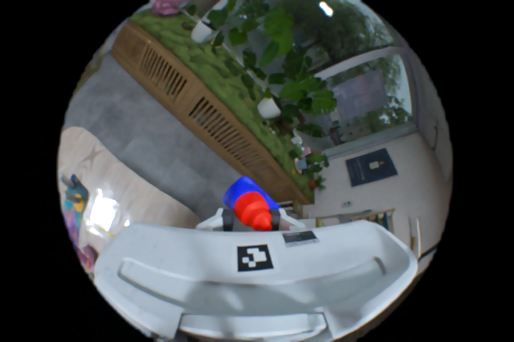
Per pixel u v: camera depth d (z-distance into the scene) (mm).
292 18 711
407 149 1308
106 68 574
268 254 62
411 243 708
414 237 706
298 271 51
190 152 1391
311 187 2170
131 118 923
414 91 858
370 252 51
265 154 1484
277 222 116
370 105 1406
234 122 1236
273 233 80
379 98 1264
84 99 413
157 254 53
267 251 64
